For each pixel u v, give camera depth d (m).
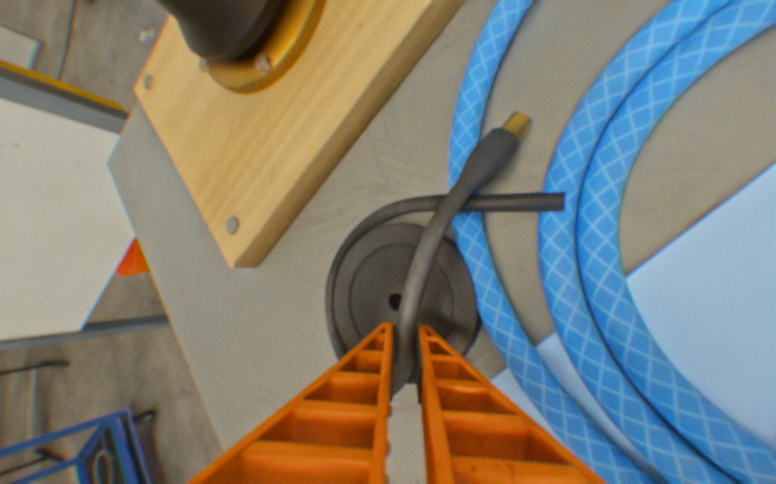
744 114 0.108
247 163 0.201
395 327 0.121
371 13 0.163
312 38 0.182
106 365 2.204
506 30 0.139
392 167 0.174
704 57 0.105
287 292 0.205
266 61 0.181
